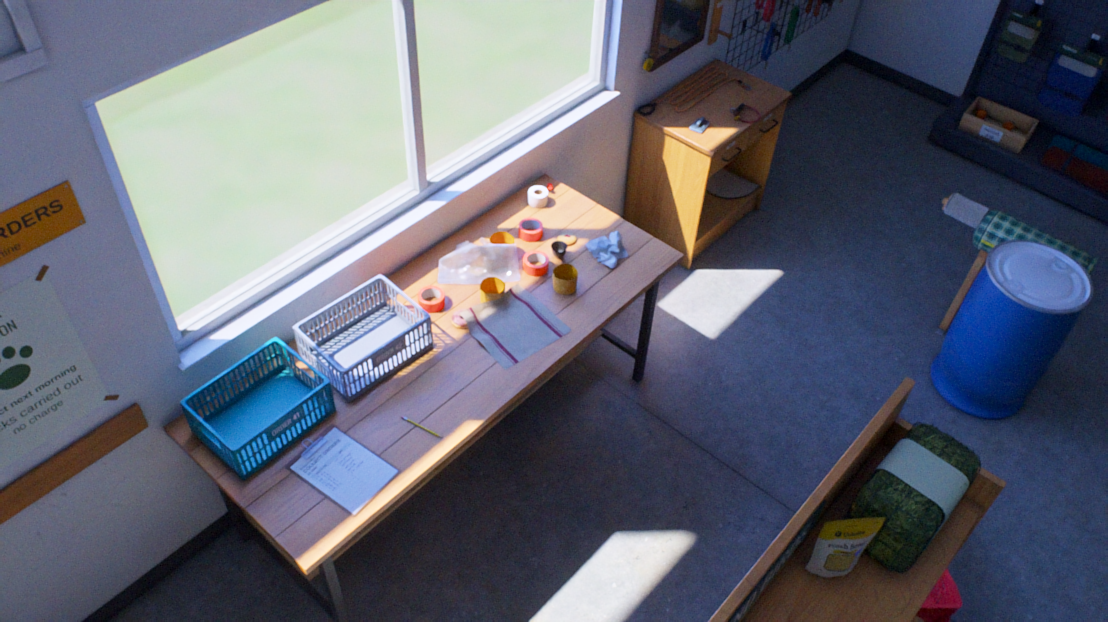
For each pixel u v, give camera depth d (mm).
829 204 5450
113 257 2686
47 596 3183
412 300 3412
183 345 3153
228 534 3778
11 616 3095
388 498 3014
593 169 4624
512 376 3397
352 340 3481
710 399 4382
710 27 4796
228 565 3681
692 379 4464
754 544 3848
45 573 3119
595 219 4037
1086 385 4536
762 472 4102
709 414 4319
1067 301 3875
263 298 3341
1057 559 3846
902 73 6342
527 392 4125
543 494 3978
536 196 4036
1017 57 5515
